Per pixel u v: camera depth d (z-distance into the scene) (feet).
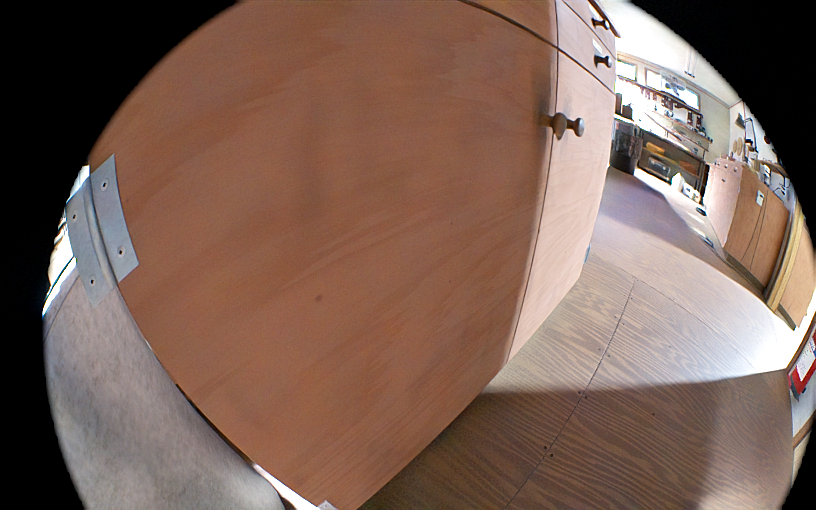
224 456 1.023
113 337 0.415
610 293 3.016
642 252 3.846
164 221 0.261
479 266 1.047
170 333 0.347
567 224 1.645
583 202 1.731
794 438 1.009
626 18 2.663
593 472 1.673
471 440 1.897
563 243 1.754
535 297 1.794
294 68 0.266
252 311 0.477
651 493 1.472
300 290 0.544
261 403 0.587
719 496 1.227
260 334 0.514
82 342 0.257
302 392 0.681
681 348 2.433
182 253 0.314
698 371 2.204
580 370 2.281
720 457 1.492
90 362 0.288
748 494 1.053
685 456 1.610
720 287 3.454
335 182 0.475
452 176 0.698
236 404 0.529
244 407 0.550
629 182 7.629
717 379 2.104
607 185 6.582
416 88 0.456
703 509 1.214
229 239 0.375
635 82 8.384
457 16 0.350
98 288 0.186
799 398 1.227
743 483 1.179
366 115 0.428
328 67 0.306
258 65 0.217
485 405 2.082
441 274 0.893
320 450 0.853
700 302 3.049
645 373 2.232
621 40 5.423
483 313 1.280
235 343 0.473
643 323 2.688
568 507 1.522
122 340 0.469
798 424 1.027
